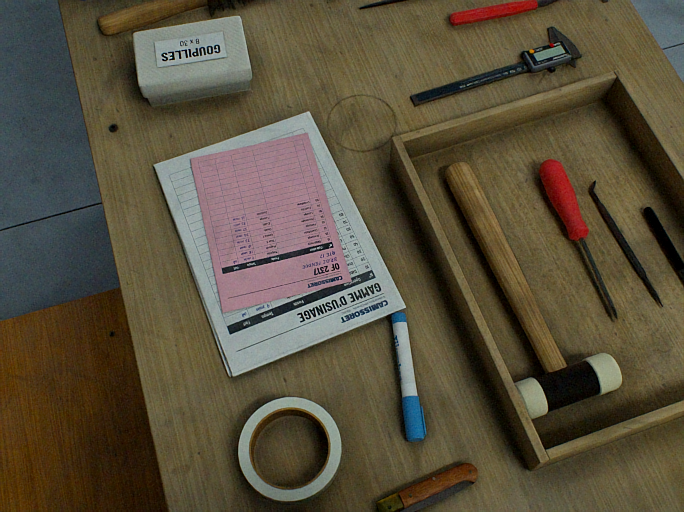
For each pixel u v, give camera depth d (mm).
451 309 876
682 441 809
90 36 1057
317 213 922
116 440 1457
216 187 940
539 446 759
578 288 881
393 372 845
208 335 866
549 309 870
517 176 947
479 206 900
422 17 1066
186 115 998
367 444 811
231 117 996
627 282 883
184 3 1058
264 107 1002
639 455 803
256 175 947
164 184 943
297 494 766
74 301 1582
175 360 853
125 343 1541
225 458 806
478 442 811
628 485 790
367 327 868
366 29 1058
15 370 1519
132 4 1081
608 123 979
